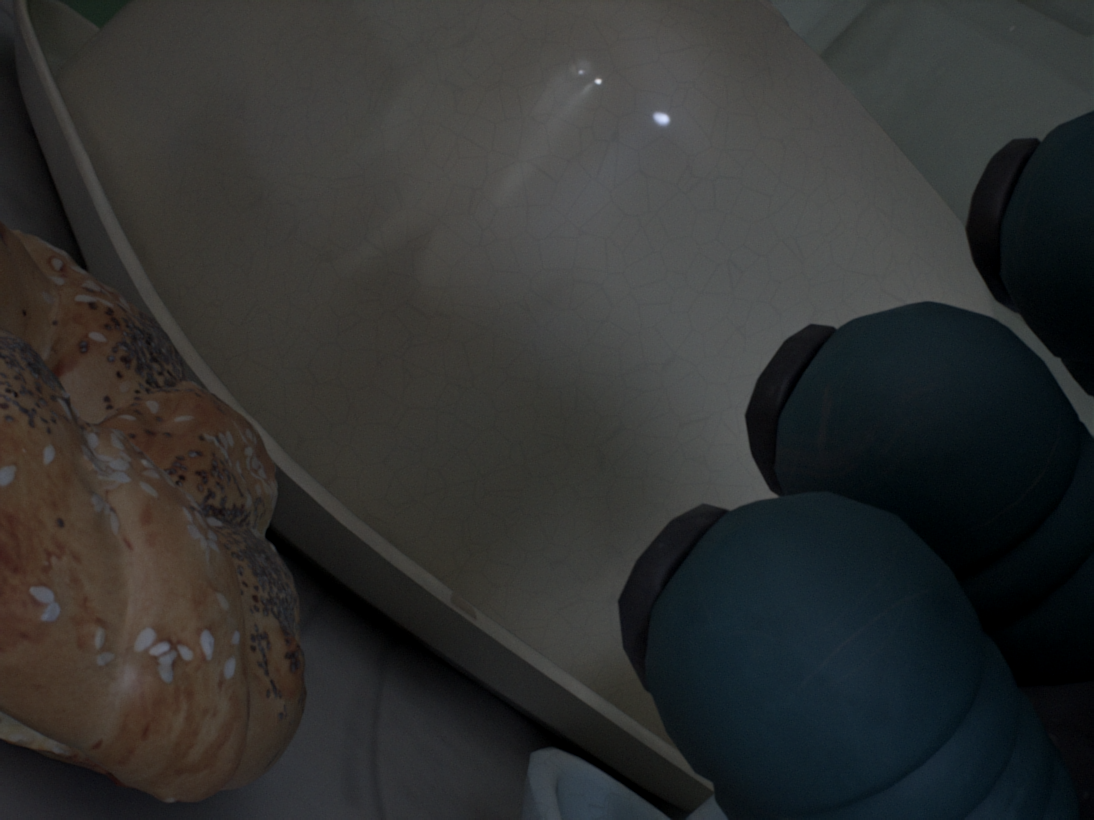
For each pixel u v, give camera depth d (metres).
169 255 0.341
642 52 0.309
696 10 0.320
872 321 0.092
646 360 0.322
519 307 0.311
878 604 0.075
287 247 0.322
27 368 0.187
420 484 0.317
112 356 0.223
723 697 0.076
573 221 0.309
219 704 0.187
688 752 0.081
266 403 0.314
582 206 0.309
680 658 0.078
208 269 0.331
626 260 0.313
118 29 0.424
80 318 0.226
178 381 0.231
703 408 0.331
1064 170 0.094
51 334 0.225
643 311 0.317
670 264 0.315
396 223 0.314
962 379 0.088
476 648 0.315
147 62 0.399
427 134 0.317
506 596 0.334
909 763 0.076
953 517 0.088
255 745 0.200
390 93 0.327
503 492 0.323
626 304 0.316
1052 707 0.092
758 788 0.077
